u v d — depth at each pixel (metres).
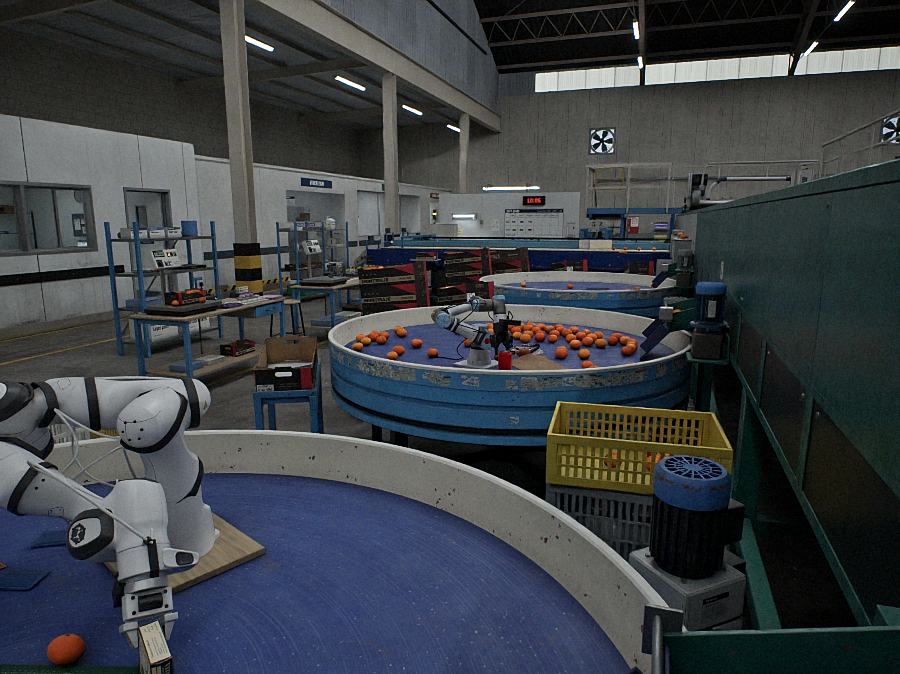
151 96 15.379
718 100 21.254
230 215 12.293
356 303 10.440
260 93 18.212
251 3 9.559
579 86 22.735
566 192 14.596
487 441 2.681
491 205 15.261
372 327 4.142
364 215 22.709
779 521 2.204
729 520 1.352
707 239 4.305
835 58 19.937
